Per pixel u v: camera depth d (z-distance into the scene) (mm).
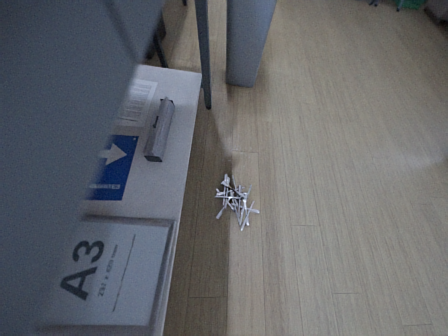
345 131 1215
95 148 128
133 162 656
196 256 752
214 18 1557
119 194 599
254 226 843
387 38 1931
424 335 761
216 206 855
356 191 1020
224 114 1109
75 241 522
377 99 1429
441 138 1346
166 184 640
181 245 760
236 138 1045
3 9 72
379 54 1751
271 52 1474
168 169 665
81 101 114
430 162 1217
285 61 1451
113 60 143
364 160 1130
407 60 1790
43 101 90
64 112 102
